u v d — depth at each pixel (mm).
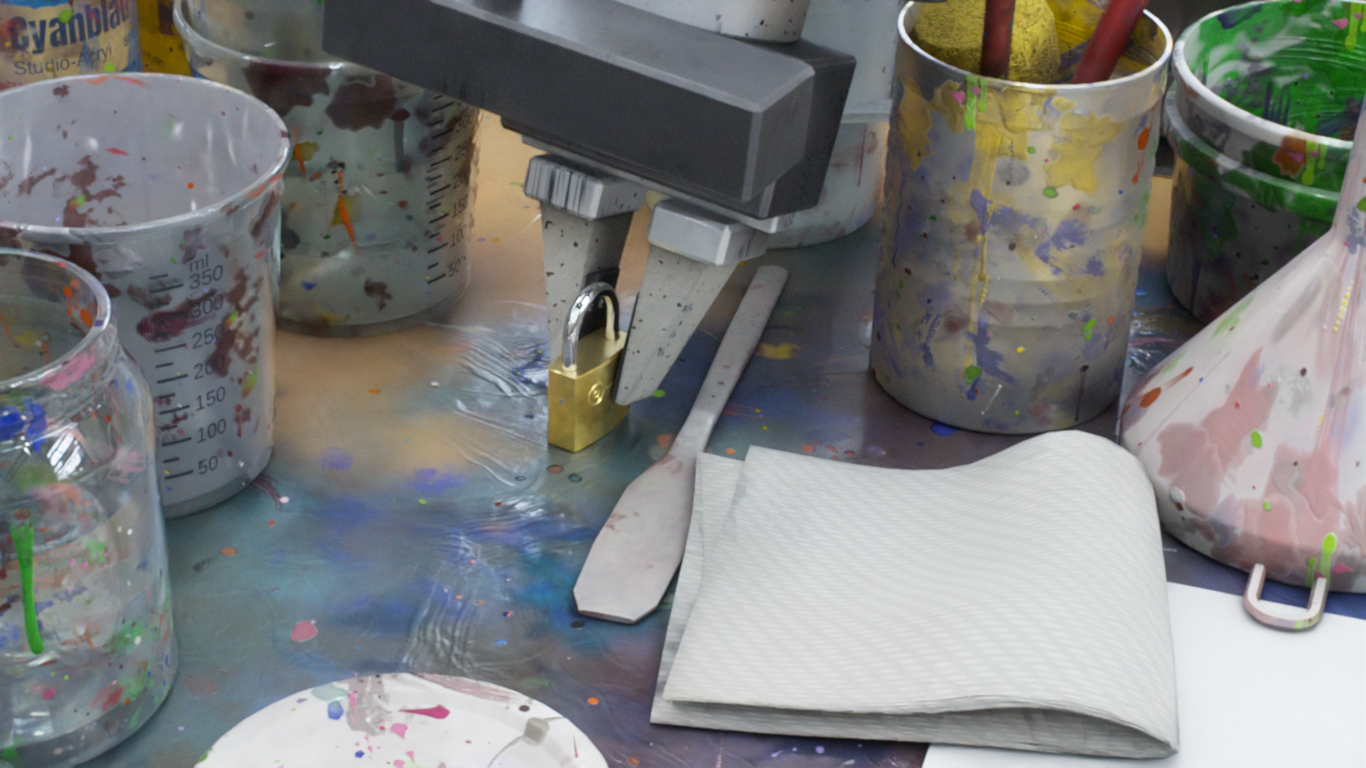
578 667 586
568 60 569
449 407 685
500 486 652
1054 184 640
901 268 675
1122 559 599
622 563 618
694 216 643
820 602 601
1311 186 688
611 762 556
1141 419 657
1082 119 632
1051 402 678
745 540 622
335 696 561
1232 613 611
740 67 565
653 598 607
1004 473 638
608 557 621
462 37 582
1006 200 644
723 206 635
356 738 553
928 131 648
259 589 609
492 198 797
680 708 570
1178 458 638
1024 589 580
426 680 567
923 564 612
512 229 779
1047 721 567
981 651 564
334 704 560
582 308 652
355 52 601
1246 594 612
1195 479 632
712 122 556
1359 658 596
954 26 655
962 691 558
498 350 713
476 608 605
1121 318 680
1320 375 620
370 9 592
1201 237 727
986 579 590
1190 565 631
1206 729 571
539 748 552
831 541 624
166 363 604
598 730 566
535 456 665
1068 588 581
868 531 629
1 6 735
